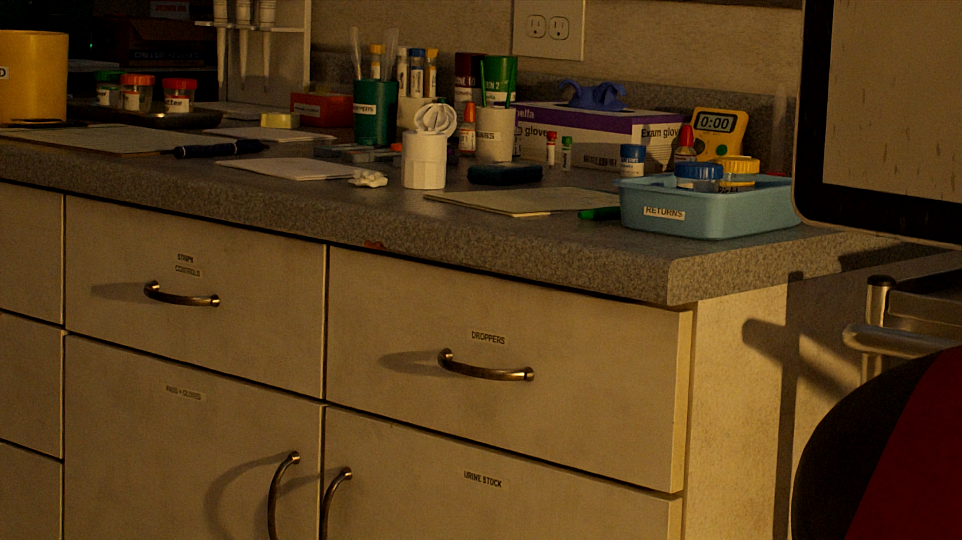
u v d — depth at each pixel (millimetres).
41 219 2025
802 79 697
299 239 1757
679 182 1701
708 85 2191
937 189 657
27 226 2043
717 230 1561
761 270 1561
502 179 1890
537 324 1572
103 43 4167
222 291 1837
